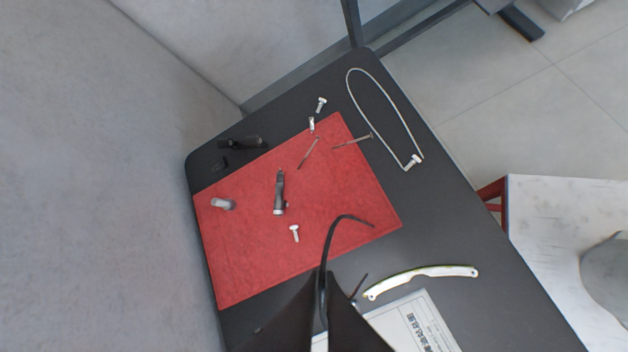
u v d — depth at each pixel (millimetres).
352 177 517
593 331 442
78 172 447
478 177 1085
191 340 484
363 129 540
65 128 465
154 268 489
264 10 1034
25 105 420
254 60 1233
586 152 975
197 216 637
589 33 1074
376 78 560
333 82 597
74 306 350
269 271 528
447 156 468
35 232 351
